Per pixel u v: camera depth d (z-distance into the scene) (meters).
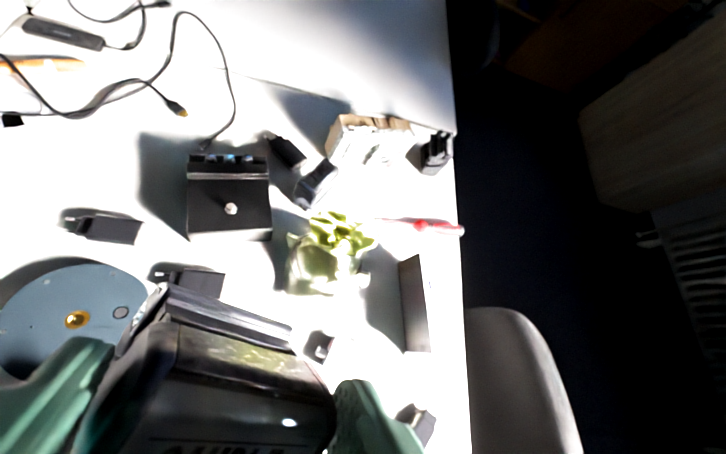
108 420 0.073
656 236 1.988
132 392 0.074
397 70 0.743
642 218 2.092
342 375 0.438
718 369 1.520
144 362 0.080
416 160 0.651
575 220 1.870
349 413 0.107
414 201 0.606
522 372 0.465
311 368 0.125
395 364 0.469
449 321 0.527
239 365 0.097
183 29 0.585
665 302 1.837
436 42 0.847
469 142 1.837
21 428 0.055
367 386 0.112
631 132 1.874
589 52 2.002
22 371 0.320
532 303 1.509
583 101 2.421
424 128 0.699
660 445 1.420
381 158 0.549
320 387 0.113
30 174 0.413
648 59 2.323
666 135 1.690
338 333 0.460
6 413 0.056
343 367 0.416
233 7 0.650
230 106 0.557
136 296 0.378
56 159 0.430
